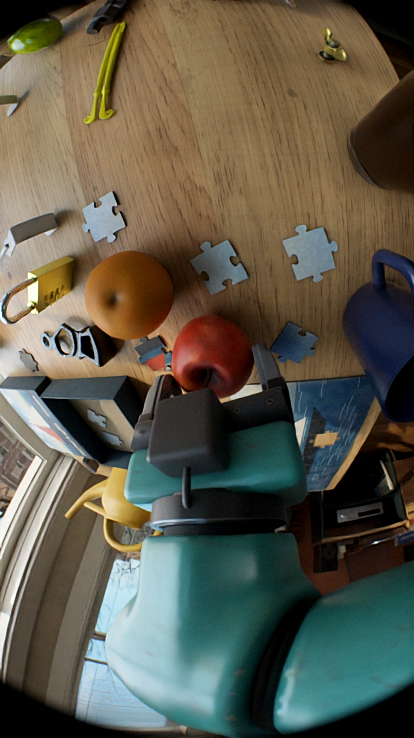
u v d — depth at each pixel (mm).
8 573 309
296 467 79
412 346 87
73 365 276
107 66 52
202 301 193
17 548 415
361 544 967
